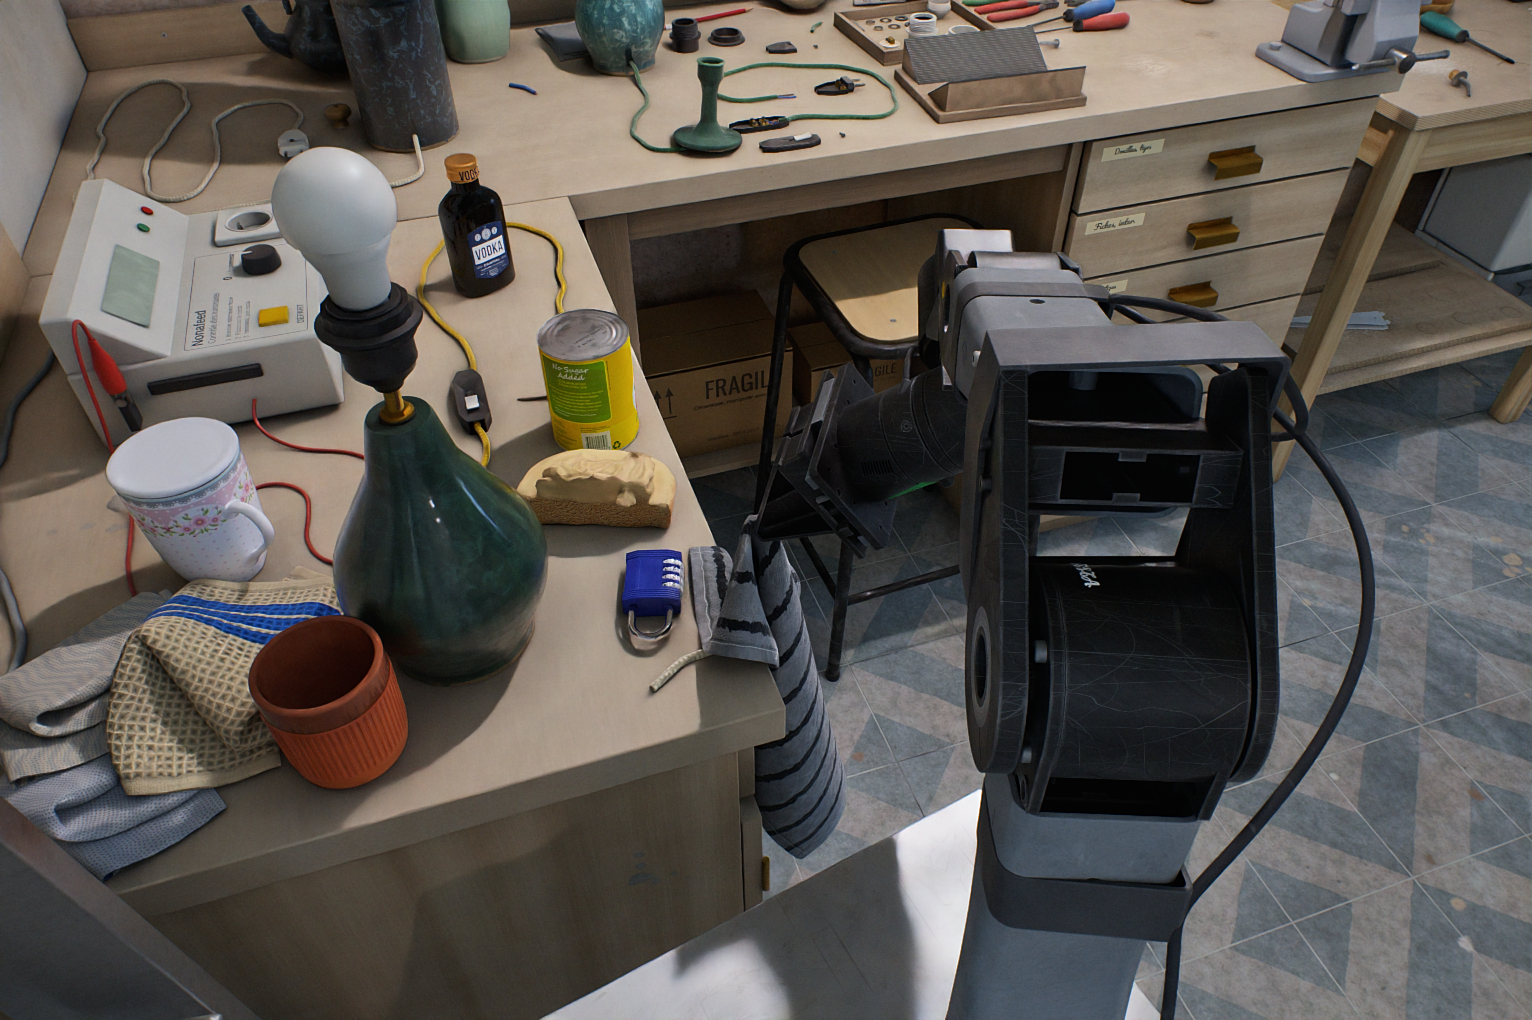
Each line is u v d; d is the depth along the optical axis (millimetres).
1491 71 1812
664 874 851
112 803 651
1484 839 1632
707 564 806
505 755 690
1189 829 323
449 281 1125
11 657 752
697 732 704
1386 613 1971
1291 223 1710
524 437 932
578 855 792
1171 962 353
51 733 665
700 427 2025
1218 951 1505
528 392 980
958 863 681
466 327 1060
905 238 1677
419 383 991
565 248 1176
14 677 701
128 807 646
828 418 628
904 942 643
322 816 658
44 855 455
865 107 1459
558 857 785
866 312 1519
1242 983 1472
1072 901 347
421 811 663
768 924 652
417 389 984
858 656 1900
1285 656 1897
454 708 718
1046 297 450
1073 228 1575
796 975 629
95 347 837
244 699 673
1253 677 295
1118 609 300
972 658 342
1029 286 460
